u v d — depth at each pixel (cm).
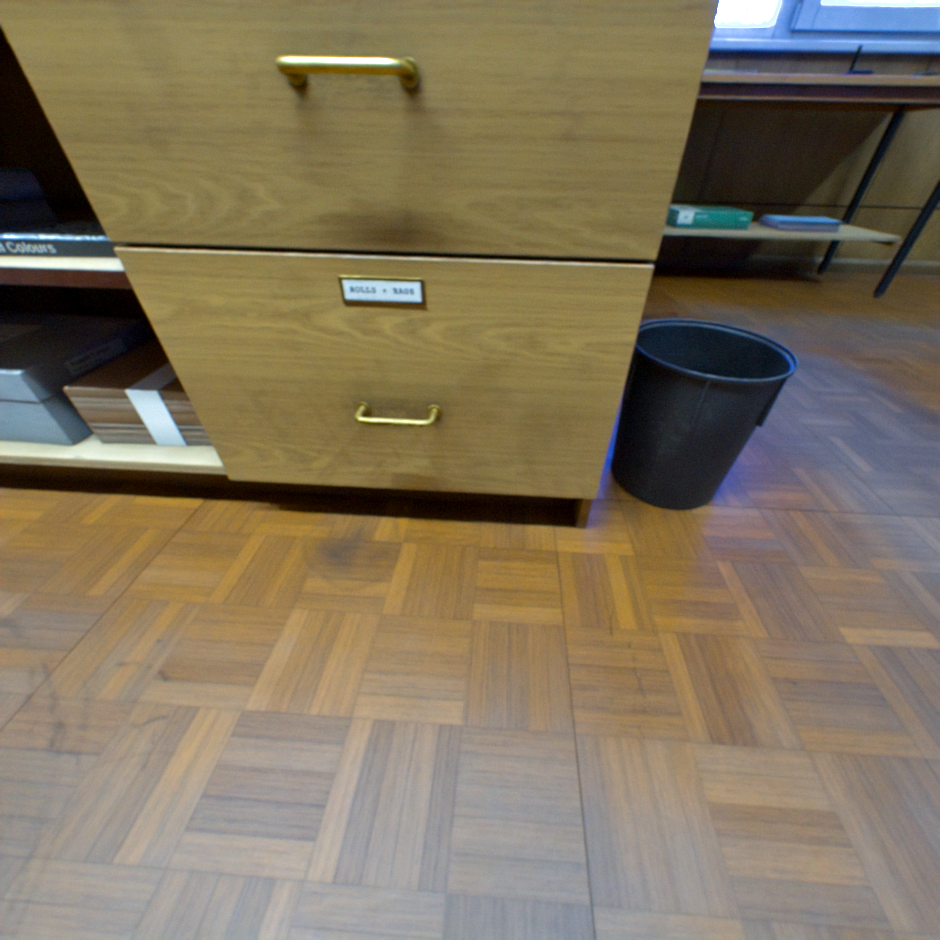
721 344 71.4
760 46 168.5
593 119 33.8
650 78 32.1
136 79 33.9
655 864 35.7
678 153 34.9
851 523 69.5
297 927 32.5
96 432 65.9
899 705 46.5
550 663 49.5
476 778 40.4
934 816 38.7
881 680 48.7
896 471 81.3
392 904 33.5
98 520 66.8
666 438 62.9
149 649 50.0
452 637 51.9
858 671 49.5
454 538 65.1
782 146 191.0
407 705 45.5
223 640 51.1
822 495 75.1
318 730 43.4
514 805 38.7
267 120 35.1
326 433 55.7
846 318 158.1
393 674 48.2
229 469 61.0
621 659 50.1
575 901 33.9
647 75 32.0
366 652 50.2
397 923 32.7
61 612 53.7
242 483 72.2
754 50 170.6
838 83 137.7
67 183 82.3
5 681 46.7
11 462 65.4
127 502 70.2
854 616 55.4
